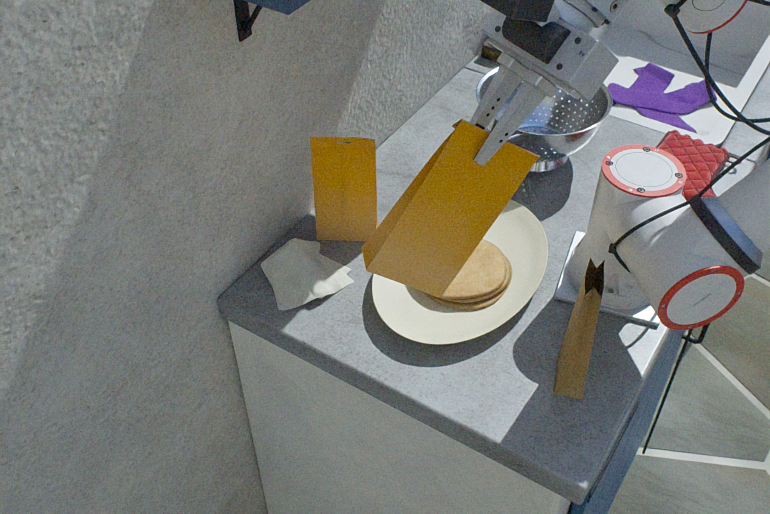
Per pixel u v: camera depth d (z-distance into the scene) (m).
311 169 1.399
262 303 1.287
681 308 1.073
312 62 1.279
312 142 1.266
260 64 1.169
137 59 0.965
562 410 1.141
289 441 1.490
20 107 0.852
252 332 1.296
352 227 1.369
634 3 2.189
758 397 2.226
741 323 2.413
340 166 1.293
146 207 1.078
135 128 1.005
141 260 1.110
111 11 0.906
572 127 1.554
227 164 1.192
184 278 1.208
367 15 1.365
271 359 1.337
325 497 1.552
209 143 1.138
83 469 1.175
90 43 0.898
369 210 1.345
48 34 0.847
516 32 0.802
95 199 0.993
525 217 1.392
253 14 1.075
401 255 0.904
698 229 1.050
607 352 1.213
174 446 1.362
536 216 1.429
